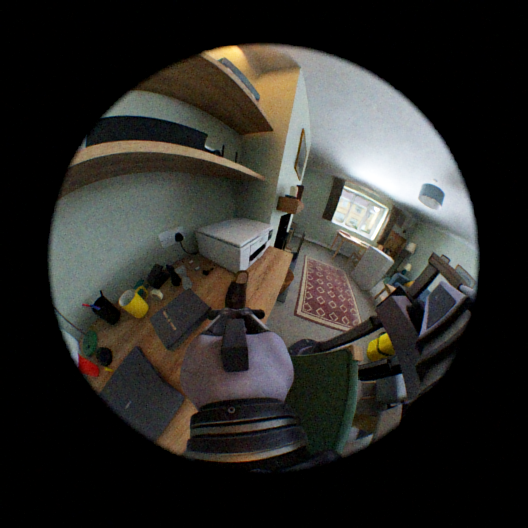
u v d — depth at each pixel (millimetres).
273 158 507
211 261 555
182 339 203
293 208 717
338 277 1826
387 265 1135
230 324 59
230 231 503
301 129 513
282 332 893
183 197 391
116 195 114
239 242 415
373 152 569
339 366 117
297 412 79
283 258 711
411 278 1214
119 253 187
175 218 401
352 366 97
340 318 1049
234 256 443
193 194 434
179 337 192
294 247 2641
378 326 298
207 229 487
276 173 558
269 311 370
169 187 301
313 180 2348
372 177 1180
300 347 734
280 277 545
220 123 282
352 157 974
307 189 2561
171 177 284
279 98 211
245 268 531
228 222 630
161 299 282
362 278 1603
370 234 2382
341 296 1390
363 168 1093
